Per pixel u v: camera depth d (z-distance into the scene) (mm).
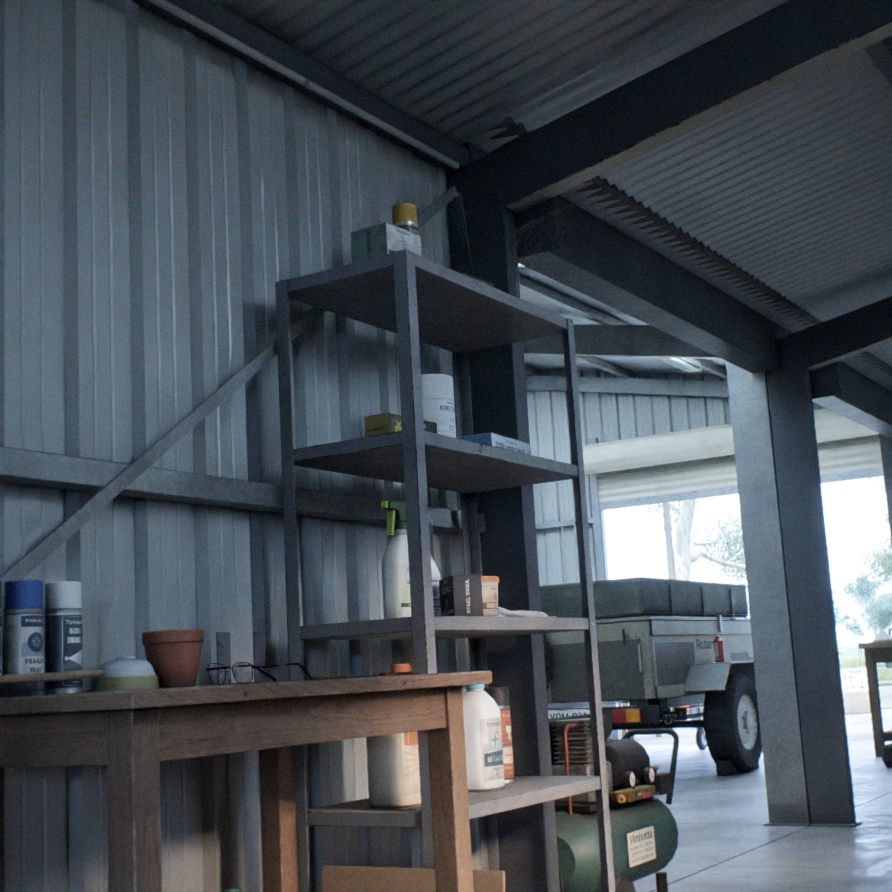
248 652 3089
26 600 2318
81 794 2617
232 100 3321
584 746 4141
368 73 3686
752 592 6583
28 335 2660
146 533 2866
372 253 3206
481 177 4106
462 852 2597
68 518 2585
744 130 4539
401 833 3540
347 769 3345
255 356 3262
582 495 3625
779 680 6462
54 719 2009
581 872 3931
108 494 2679
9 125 2693
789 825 6335
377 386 3697
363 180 3780
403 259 3022
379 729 2434
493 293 3357
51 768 2561
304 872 2974
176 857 2807
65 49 2883
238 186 3294
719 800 7659
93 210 2862
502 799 3058
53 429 2681
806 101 4434
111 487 2689
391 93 3818
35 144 2745
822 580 6407
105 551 2755
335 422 3505
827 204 5359
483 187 4098
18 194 2688
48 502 2645
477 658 3763
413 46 3609
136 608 2840
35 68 2774
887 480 9247
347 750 3356
